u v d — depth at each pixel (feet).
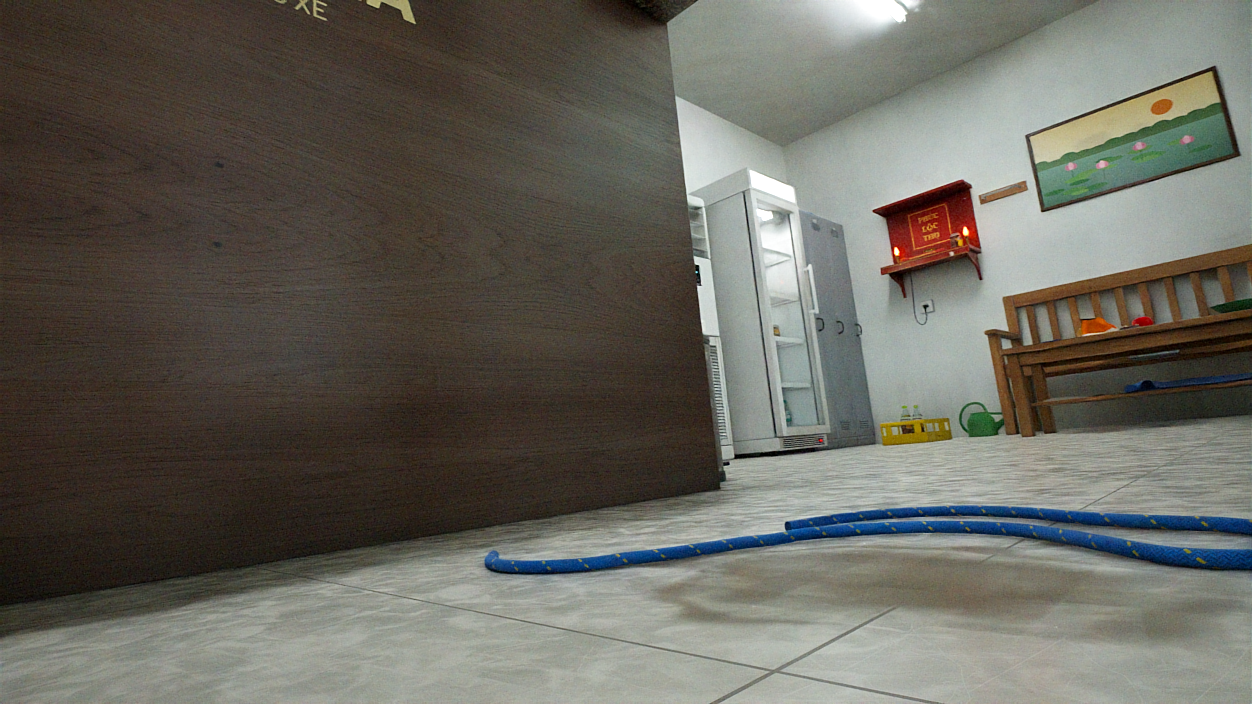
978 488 2.752
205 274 2.421
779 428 12.853
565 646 0.959
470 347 3.151
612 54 4.332
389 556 2.248
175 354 2.308
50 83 2.206
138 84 2.386
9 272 2.044
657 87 4.613
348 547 2.590
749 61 14.822
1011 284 14.692
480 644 1.012
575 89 4.016
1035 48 14.600
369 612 1.333
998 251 14.922
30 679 1.048
